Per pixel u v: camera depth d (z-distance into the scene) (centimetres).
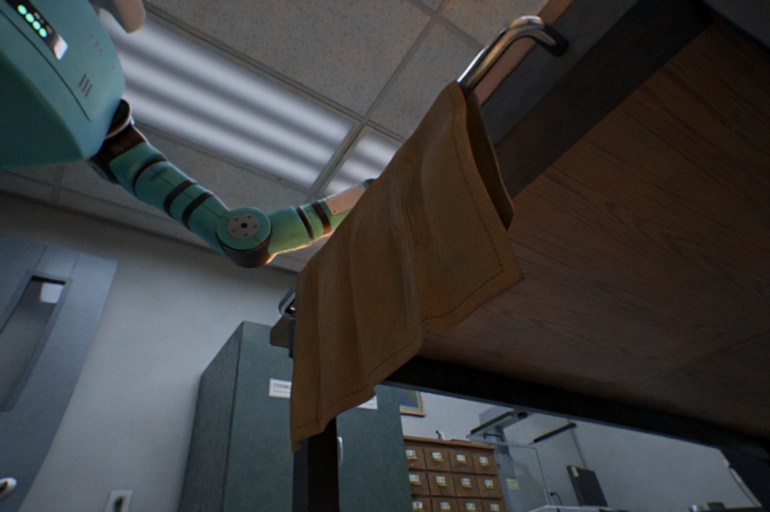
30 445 188.1
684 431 136.0
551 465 379.2
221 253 84.0
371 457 216.3
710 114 52.3
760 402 133.6
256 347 214.9
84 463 207.8
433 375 90.1
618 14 36.0
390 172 47.3
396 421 236.4
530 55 43.4
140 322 255.2
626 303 83.4
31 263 225.1
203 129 237.6
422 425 325.7
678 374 113.2
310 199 283.2
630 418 123.2
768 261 77.3
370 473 211.4
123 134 89.3
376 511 202.7
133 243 280.3
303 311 54.1
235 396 196.4
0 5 63.2
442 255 35.7
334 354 45.1
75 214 270.8
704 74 48.2
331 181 273.3
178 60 209.4
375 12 203.2
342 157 260.4
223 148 247.6
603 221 64.6
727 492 324.8
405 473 221.9
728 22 32.9
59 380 203.8
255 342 216.1
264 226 82.3
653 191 61.0
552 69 40.3
